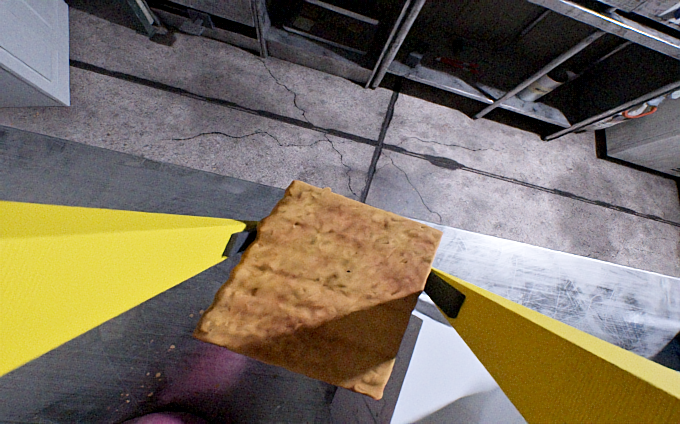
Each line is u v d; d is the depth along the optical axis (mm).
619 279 255
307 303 57
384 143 1337
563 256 249
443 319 144
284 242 61
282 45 1264
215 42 1304
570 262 249
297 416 167
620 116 1401
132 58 1183
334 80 1391
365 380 53
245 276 57
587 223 1465
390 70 1270
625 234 1501
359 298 59
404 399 115
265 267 59
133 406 151
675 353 243
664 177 1733
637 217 1564
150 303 168
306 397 171
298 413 167
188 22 1117
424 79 1290
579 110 1463
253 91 1265
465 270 223
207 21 1151
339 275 59
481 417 113
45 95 977
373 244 63
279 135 1223
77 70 1113
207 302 175
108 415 148
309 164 1209
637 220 1557
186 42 1269
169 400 156
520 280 231
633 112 1392
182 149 1106
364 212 66
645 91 1174
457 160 1404
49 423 142
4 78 869
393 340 56
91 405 148
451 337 128
